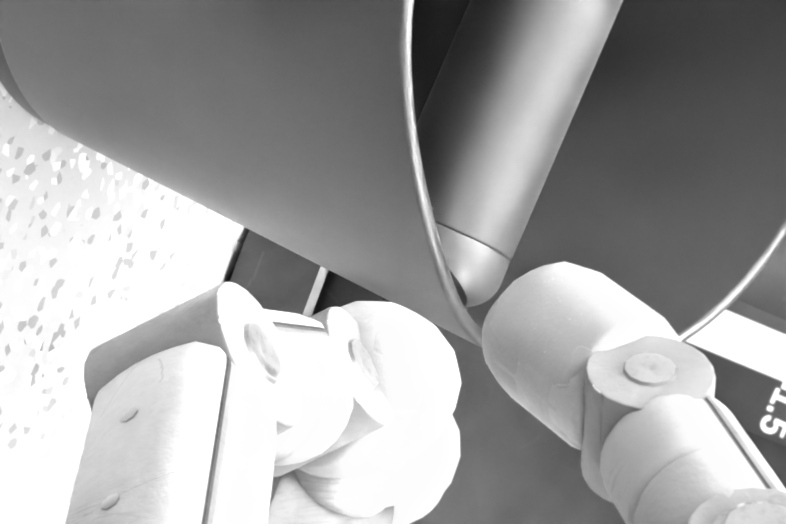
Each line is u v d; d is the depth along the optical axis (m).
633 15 0.450
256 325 0.256
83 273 0.469
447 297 0.371
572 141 0.450
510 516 0.498
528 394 0.306
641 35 0.450
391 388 0.289
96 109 0.405
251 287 0.512
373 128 0.357
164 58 0.382
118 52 0.390
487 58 0.373
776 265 0.491
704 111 0.443
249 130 0.376
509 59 0.372
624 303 0.305
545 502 0.494
